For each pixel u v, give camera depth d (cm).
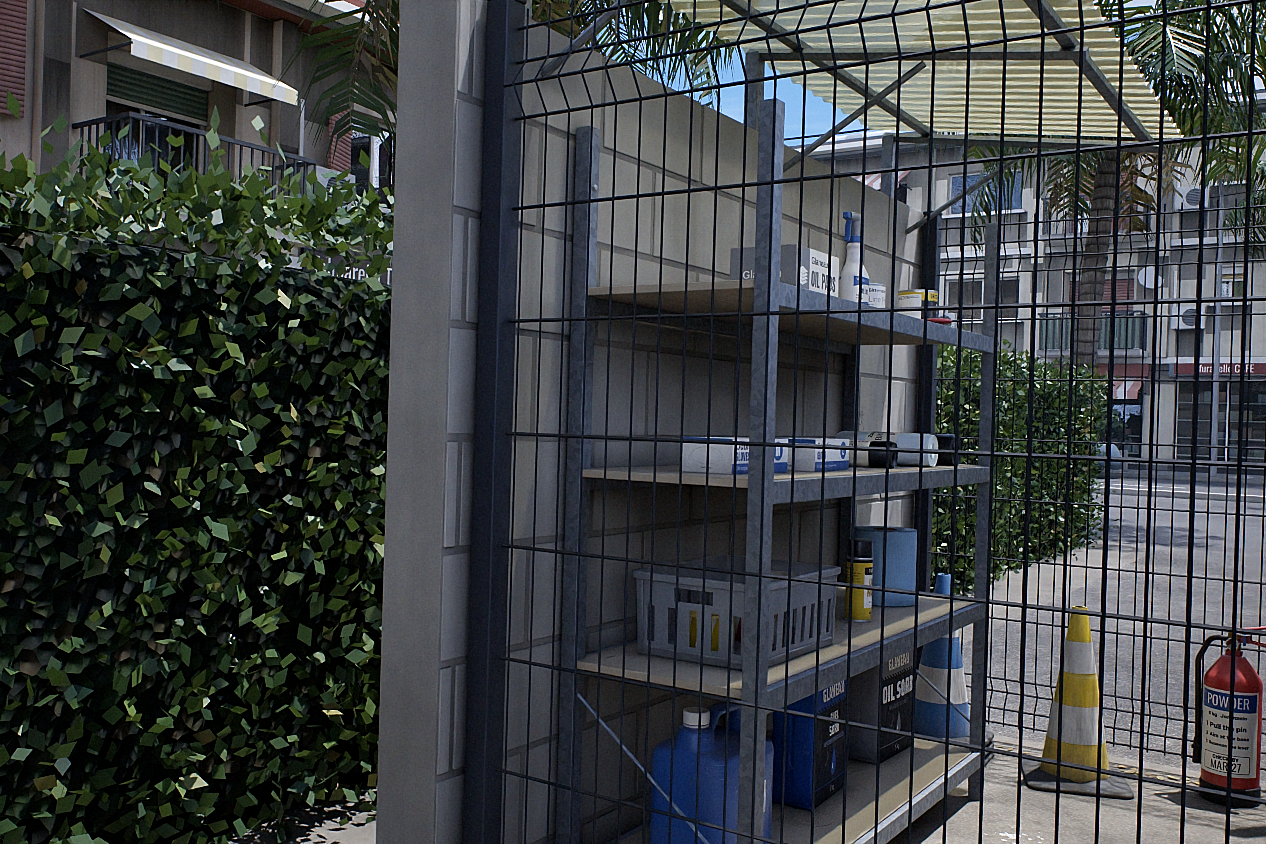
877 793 159.0
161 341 251.2
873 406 357.6
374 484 284.3
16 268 224.7
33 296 223.8
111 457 242.0
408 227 200.7
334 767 286.4
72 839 219.7
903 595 298.9
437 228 196.7
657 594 226.8
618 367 238.5
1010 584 755.8
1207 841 286.5
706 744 221.1
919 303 303.8
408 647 199.4
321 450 289.8
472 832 198.3
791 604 226.9
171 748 248.3
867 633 259.4
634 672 213.7
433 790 195.6
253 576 273.4
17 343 219.9
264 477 275.3
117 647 244.4
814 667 222.9
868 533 300.4
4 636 224.2
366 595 279.6
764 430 169.7
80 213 228.1
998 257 150.5
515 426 197.1
